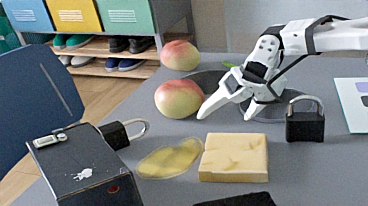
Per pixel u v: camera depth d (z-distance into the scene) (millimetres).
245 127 665
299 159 577
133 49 2278
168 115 689
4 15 2896
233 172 537
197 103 687
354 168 548
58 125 1026
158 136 668
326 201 499
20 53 926
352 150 582
